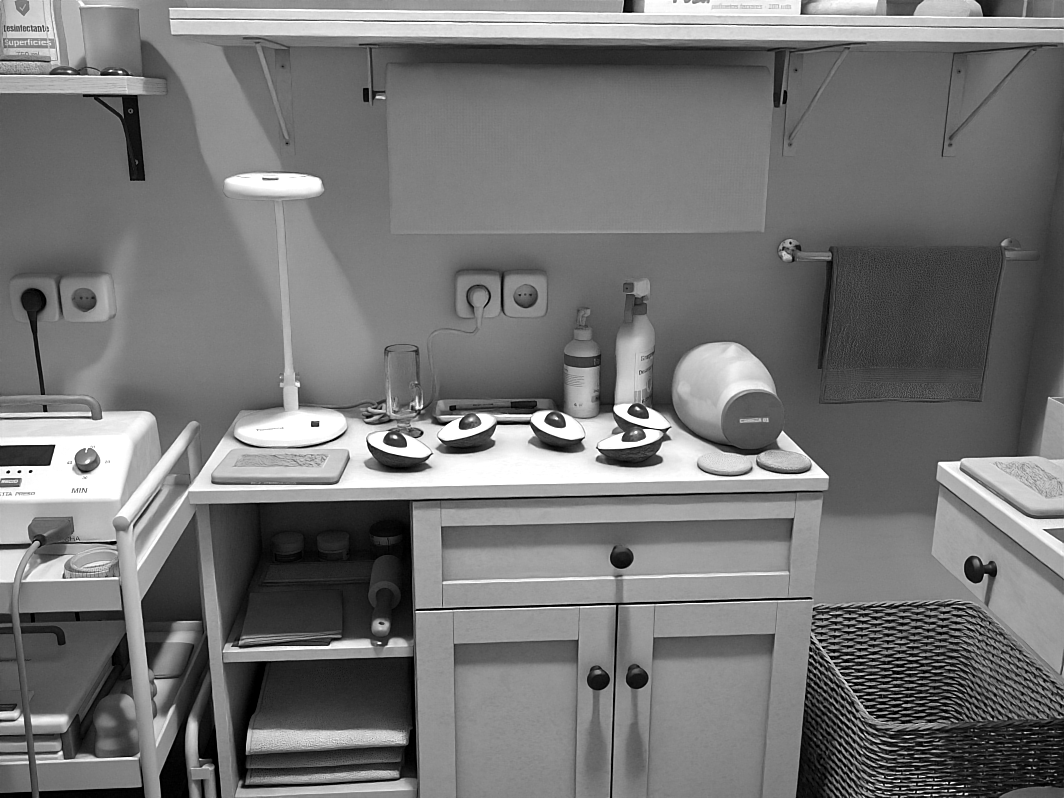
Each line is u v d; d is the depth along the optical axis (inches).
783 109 68.54
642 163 62.85
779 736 63.49
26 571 57.33
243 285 69.13
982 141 70.08
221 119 66.16
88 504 59.53
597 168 62.74
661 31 55.37
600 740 62.65
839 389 70.24
